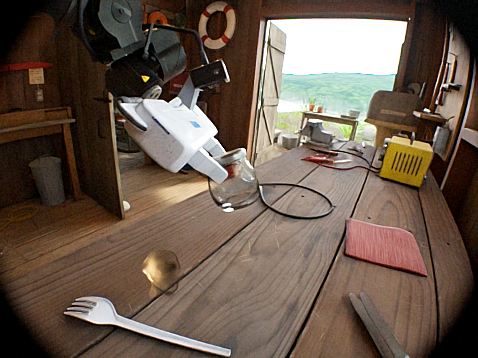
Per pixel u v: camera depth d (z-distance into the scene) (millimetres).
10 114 1511
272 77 3074
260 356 246
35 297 273
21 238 1563
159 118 209
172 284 337
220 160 287
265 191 665
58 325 245
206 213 527
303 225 514
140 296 307
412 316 298
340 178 819
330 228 511
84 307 277
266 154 3669
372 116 1665
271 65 2939
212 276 356
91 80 1651
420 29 1750
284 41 3152
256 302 318
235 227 485
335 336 273
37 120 1699
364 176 863
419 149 741
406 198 699
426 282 362
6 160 1823
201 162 259
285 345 260
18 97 1772
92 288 307
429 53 1772
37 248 1501
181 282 339
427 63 1807
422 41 1774
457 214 777
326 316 301
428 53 1777
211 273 362
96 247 388
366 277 374
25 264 1341
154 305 297
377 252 429
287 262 399
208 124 371
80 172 2243
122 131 4401
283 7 2281
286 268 385
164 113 230
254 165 3293
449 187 774
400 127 1573
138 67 267
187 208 541
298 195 658
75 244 1606
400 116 1555
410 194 733
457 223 750
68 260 349
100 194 2085
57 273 321
